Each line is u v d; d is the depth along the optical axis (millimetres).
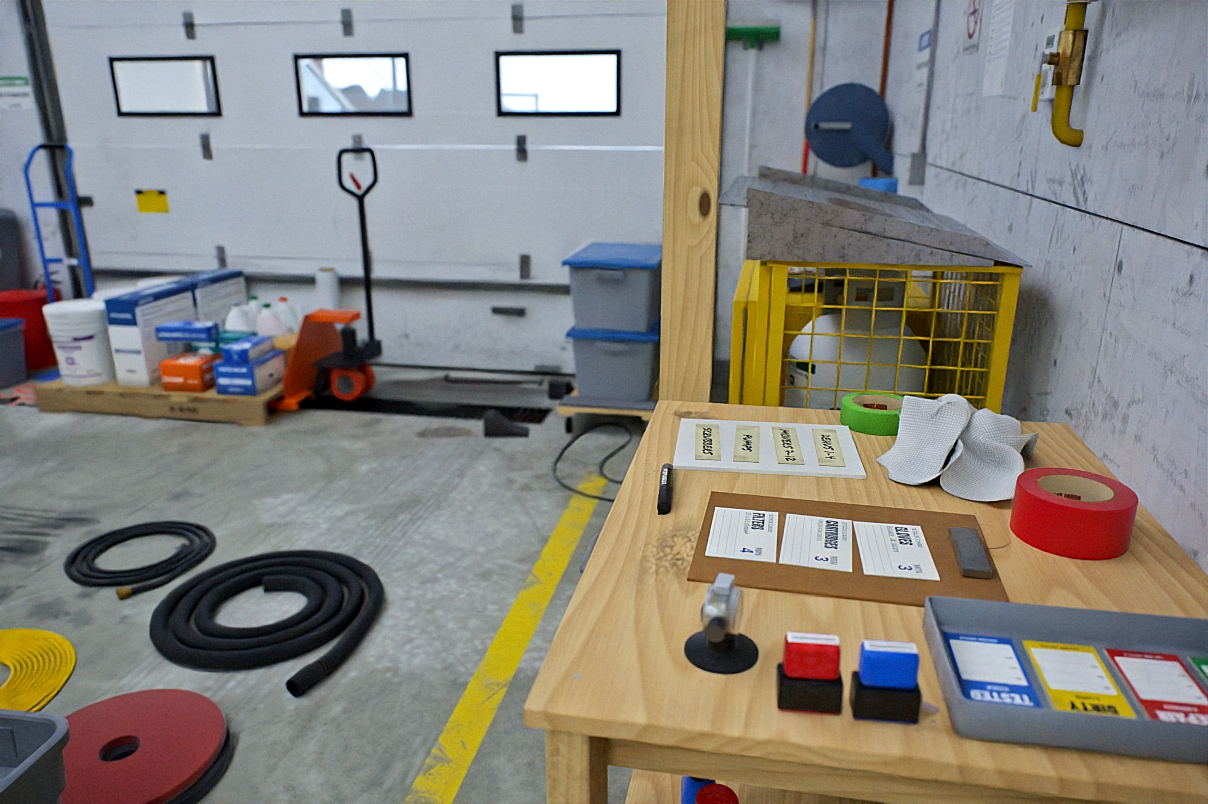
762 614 847
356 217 4756
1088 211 1346
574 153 4427
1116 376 1201
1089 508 937
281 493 3317
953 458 1162
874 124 3699
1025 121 1725
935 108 2759
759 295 1542
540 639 2387
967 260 1408
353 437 3900
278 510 3173
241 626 2448
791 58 4153
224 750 1931
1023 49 1772
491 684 2197
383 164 4634
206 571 2654
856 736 680
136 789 1785
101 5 4654
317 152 4682
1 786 1341
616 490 3344
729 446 1265
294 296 4975
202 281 4560
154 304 4210
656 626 827
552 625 2453
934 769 658
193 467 3564
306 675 2158
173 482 3417
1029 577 916
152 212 4975
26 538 2961
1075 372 1363
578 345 3861
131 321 4109
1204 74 1000
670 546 982
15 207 5203
